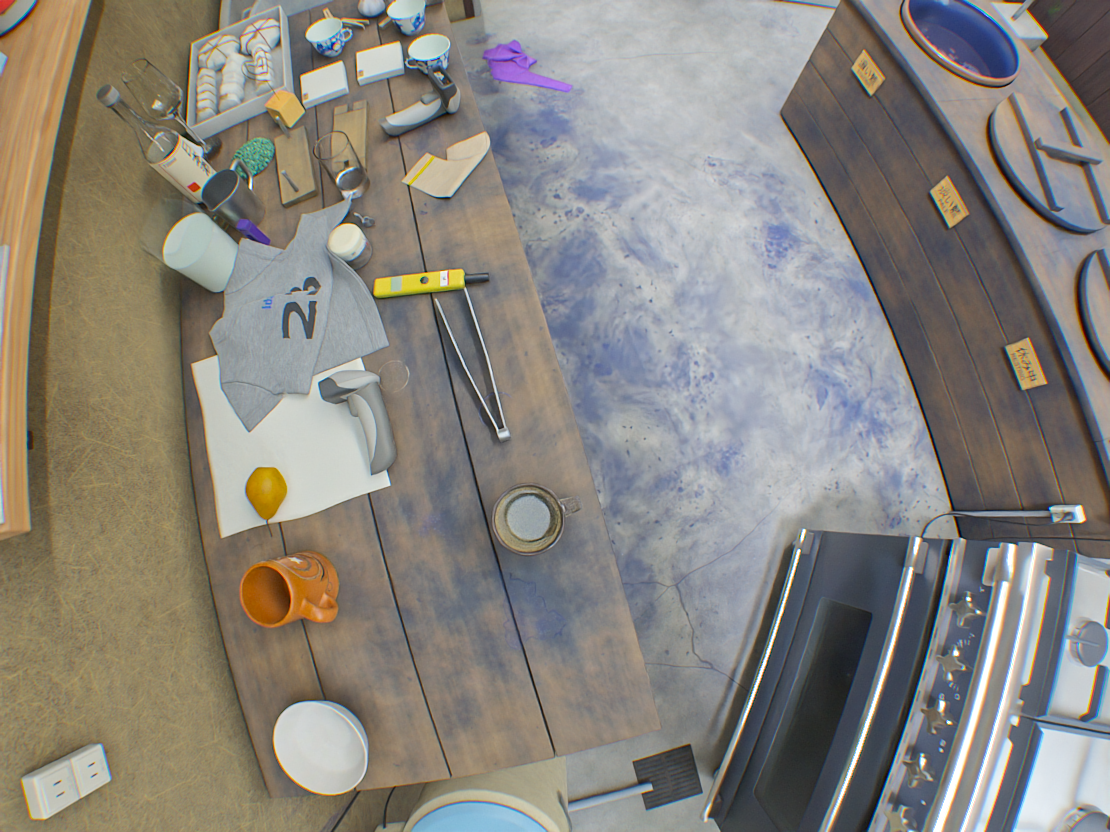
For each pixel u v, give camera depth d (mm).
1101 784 458
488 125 1725
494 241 746
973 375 1190
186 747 508
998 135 938
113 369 584
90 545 475
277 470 656
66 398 488
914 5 1108
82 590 444
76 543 455
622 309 1561
